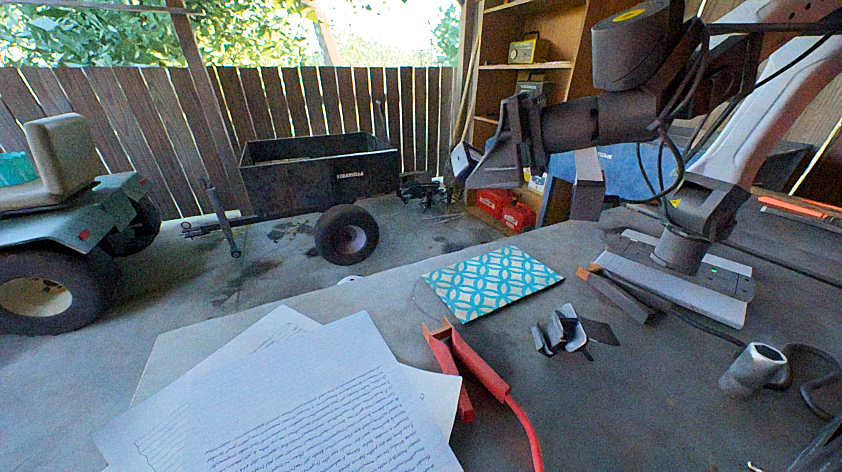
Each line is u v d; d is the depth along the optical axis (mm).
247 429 284
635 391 320
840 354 360
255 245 2101
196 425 289
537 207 2339
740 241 598
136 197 1768
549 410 302
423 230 2290
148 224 1929
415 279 493
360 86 2548
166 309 1539
